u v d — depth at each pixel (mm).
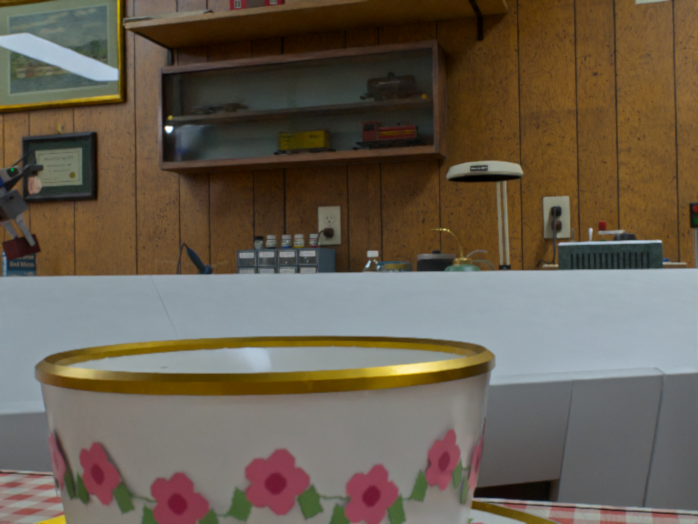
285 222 2637
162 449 133
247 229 2672
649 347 790
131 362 196
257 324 775
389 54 2464
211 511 132
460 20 2483
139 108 2791
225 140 2685
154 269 2766
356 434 134
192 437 131
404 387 136
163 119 2627
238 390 129
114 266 2809
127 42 2807
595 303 931
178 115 2719
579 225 2379
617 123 2351
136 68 2796
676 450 741
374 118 2543
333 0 2339
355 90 2445
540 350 759
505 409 675
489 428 674
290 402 130
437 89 2367
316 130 2519
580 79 2382
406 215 2522
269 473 130
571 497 717
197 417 130
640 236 2329
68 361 175
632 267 1535
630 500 738
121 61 2795
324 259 2470
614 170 2351
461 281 985
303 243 2495
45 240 2889
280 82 2633
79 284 862
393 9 2388
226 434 130
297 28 2553
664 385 722
